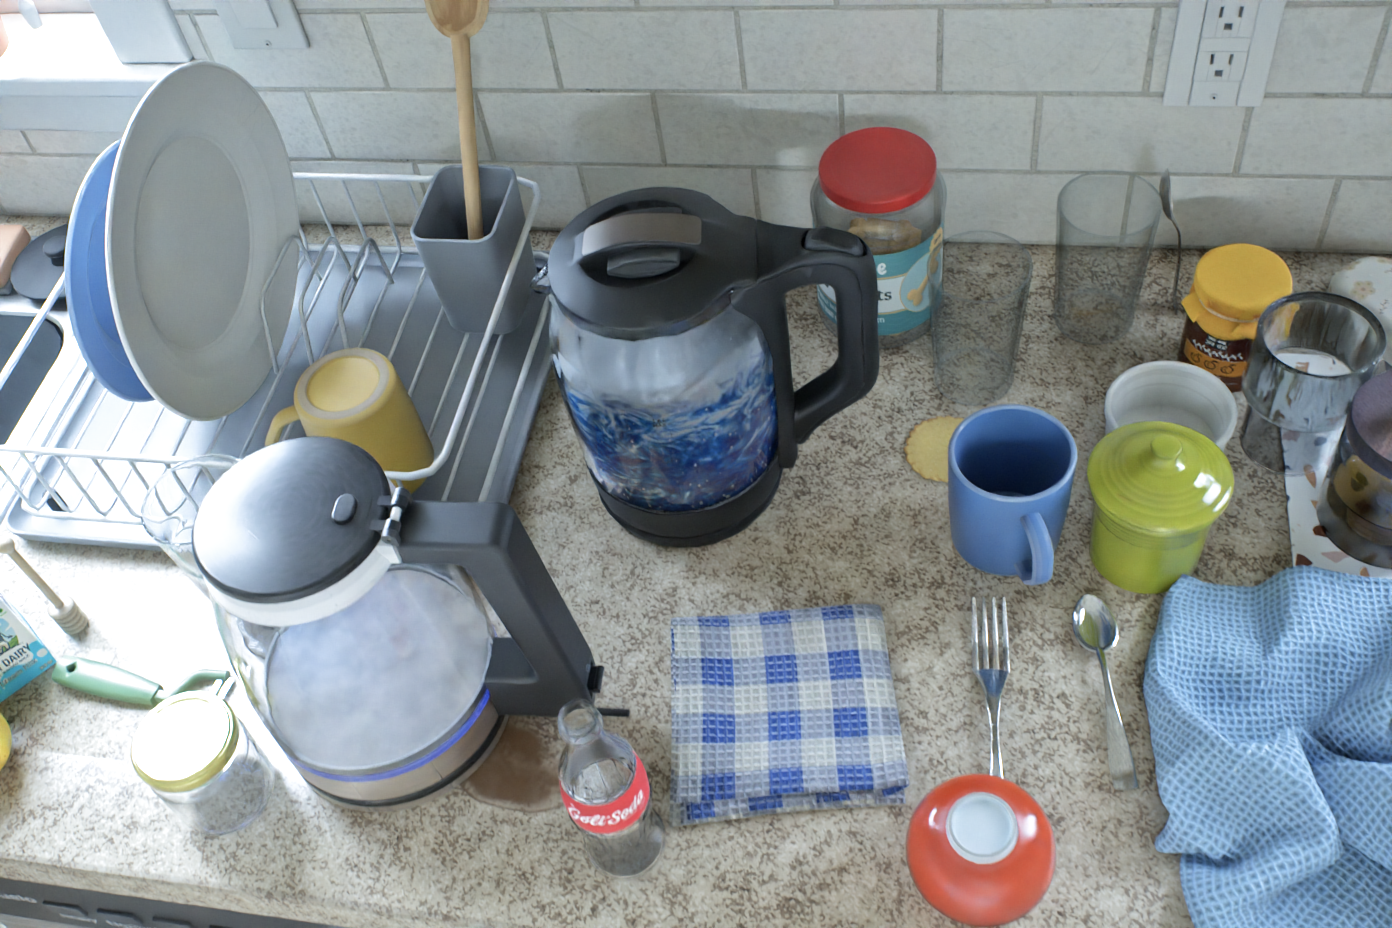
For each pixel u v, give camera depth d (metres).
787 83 1.101
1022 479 1.009
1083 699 0.922
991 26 1.029
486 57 1.135
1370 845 0.805
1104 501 0.908
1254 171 1.086
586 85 1.139
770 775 0.903
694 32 1.080
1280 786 0.816
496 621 1.021
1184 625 0.926
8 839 0.962
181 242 1.055
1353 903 0.812
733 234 0.895
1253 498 1.001
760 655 0.964
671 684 0.966
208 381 1.086
